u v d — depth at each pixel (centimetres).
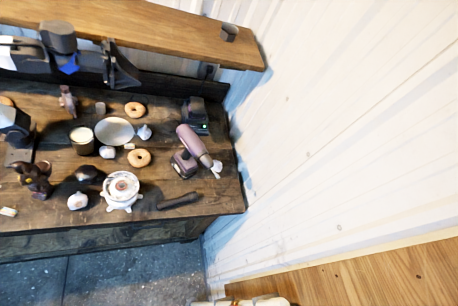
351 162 58.4
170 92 118.5
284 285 75.9
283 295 76.2
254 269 98.2
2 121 70.3
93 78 103.0
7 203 74.0
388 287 45.6
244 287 101.9
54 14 63.3
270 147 92.7
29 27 60.3
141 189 91.3
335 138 61.0
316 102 69.6
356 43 58.0
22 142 80.6
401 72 48.0
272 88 92.2
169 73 113.4
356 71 57.8
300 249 72.6
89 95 105.3
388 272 45.6
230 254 126.5
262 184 97.3
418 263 41.0
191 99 112.9
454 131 39.9
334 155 62.8
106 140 96.6
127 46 69.6
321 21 69.0
